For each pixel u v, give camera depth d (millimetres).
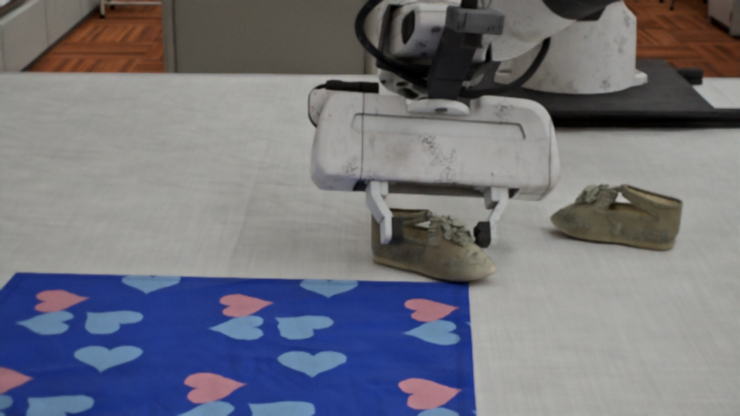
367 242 1101
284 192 1236
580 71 1526
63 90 1643
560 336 915
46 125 1472
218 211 1178
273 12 2517
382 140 1021
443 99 1030
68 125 1473
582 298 984
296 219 1159
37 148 1378
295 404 808
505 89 1092
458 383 839
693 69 1708
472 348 892
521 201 1215
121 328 919
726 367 868
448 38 976
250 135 1438
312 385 834
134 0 7794
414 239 1019
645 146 1408
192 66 2548
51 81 1693
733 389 836
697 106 1476
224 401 811
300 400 813
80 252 1071
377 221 1023
